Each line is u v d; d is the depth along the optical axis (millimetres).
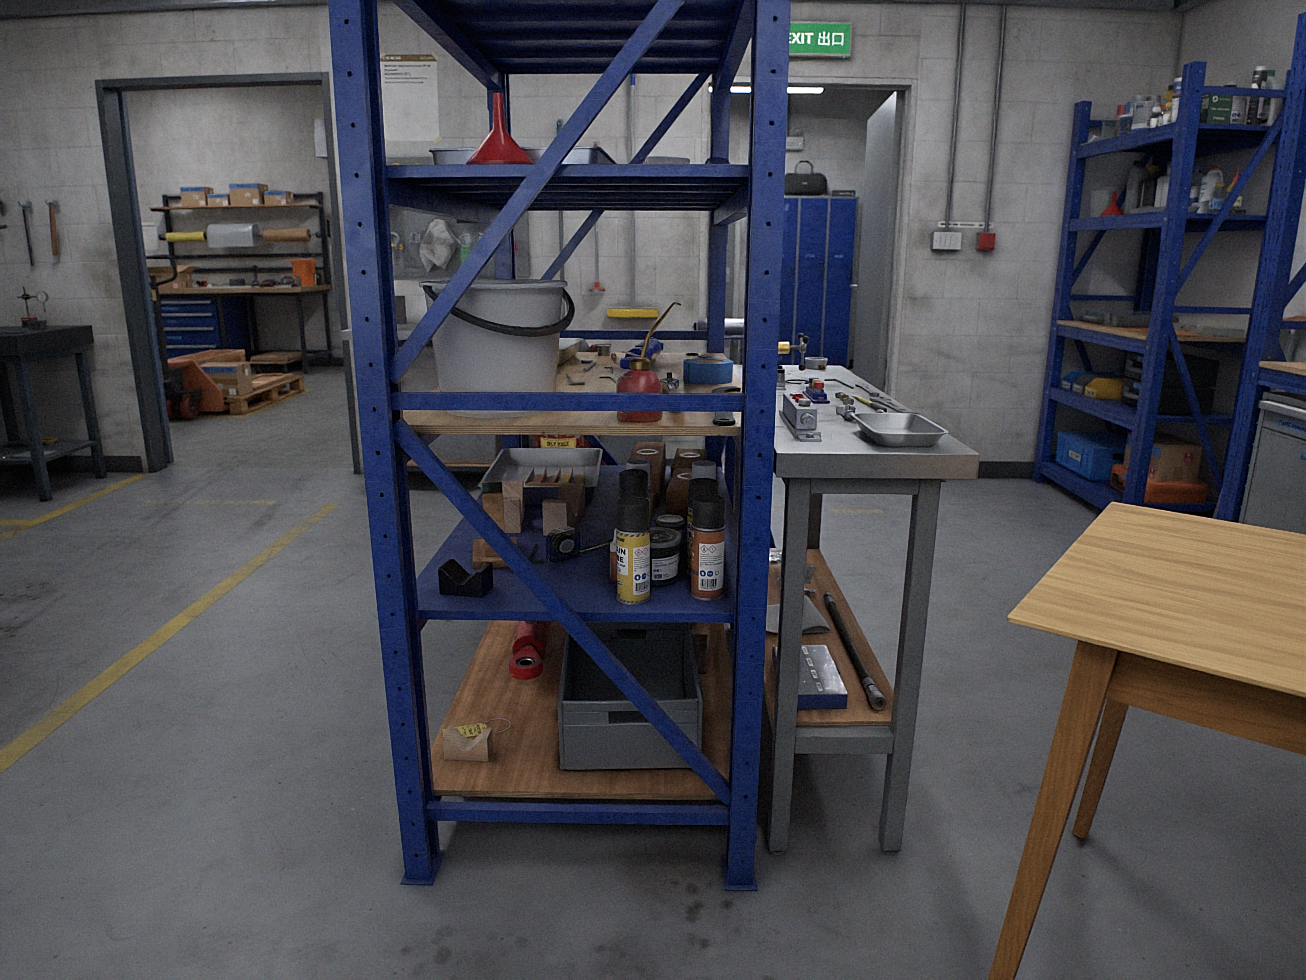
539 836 1791
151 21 4114
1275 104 3287
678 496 2136
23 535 3672
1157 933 1508
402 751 1573
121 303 4504
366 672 2494
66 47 4148
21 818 1800
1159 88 4142
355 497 4290
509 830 1809
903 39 4105
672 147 4260
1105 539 1411
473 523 1478
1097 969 1433
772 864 1709
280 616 2873
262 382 6981
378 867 1690
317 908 1576
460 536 1997
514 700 2037
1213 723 1033
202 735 2148
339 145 1284
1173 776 1983
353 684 2423
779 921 1558
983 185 4288
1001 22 4074
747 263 1385
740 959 1471
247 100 8568
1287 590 1189
